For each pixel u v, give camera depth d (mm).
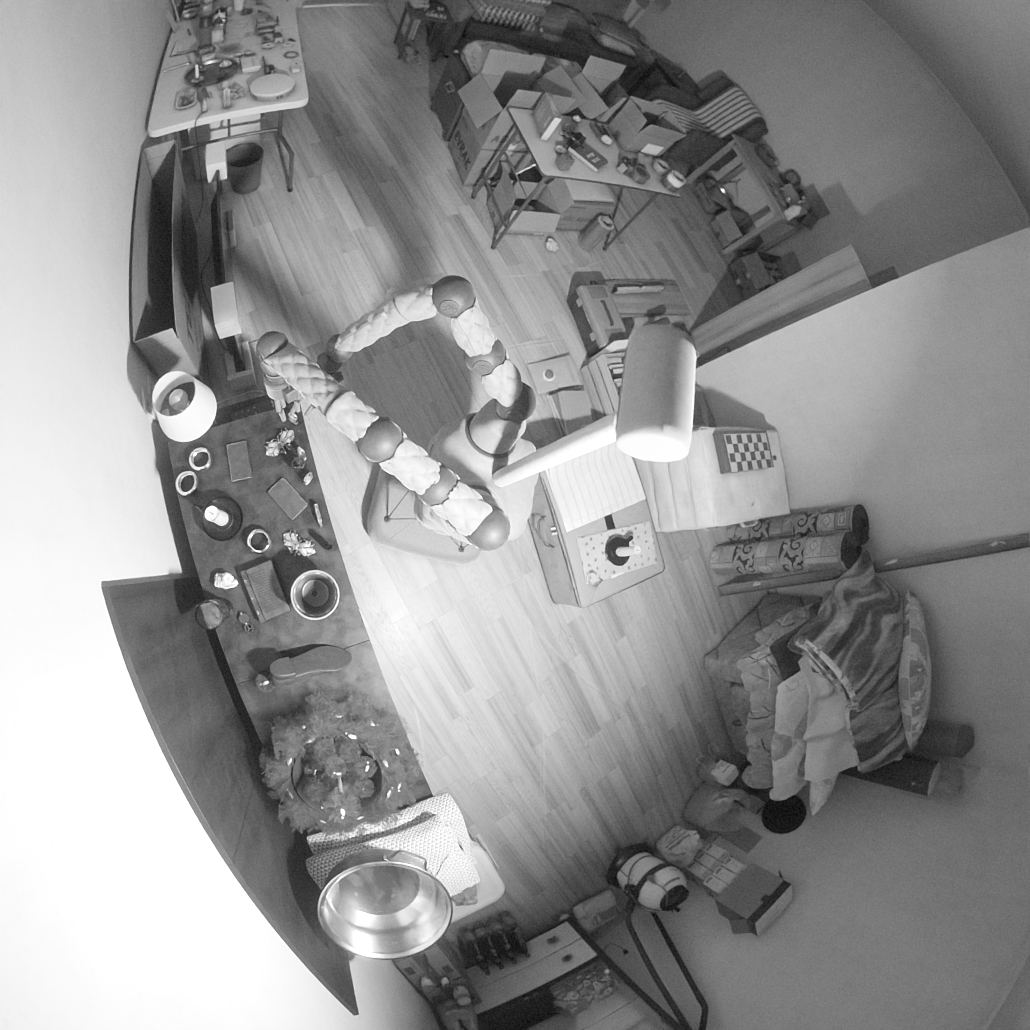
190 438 1171
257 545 1306
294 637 1329
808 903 1733
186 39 1016
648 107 1752
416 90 2279
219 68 1120
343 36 2075
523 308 2430
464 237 2329
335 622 1380
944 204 1582
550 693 2333
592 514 2135
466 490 1117
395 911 1104
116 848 402
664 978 1755
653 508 2498
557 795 2311
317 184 2021
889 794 2044
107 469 846
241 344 1742
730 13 1931
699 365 2911
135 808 512
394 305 969
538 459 1118
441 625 2152
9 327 414
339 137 2070
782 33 1725
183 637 1058
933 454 1588
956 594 1682
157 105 1025
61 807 332
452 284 920
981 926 737
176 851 564
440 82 2060
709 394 2742
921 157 1524
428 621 2131
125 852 418
